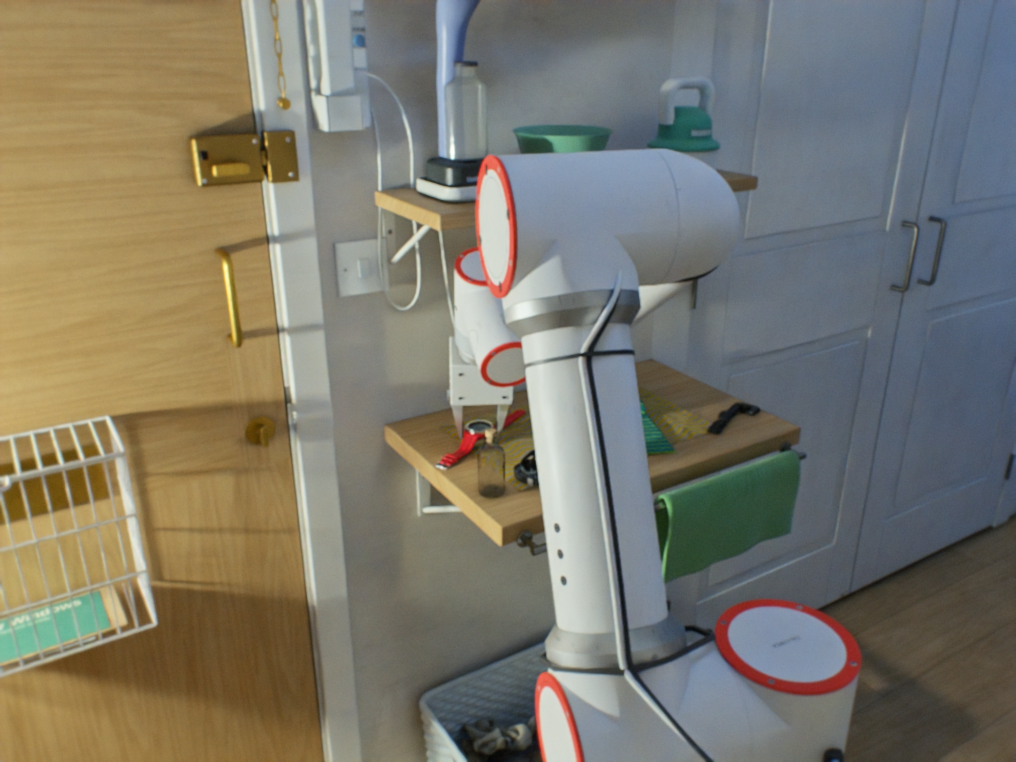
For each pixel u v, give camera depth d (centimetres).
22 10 102.3
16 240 109.5
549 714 70.3
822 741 68.7
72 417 120.0
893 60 187.2
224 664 146.1
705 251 71.9
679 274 72.9
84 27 106.0
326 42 116.6
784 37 168.2
